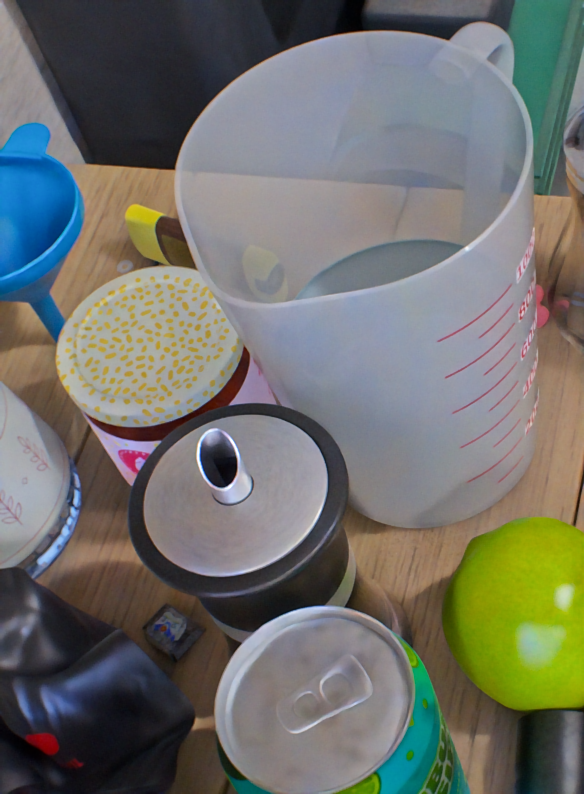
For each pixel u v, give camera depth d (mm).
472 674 490
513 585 472
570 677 475
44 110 768
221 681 411
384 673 411
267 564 421
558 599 471
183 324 537
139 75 741
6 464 531
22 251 607
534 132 845
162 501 435
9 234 604
